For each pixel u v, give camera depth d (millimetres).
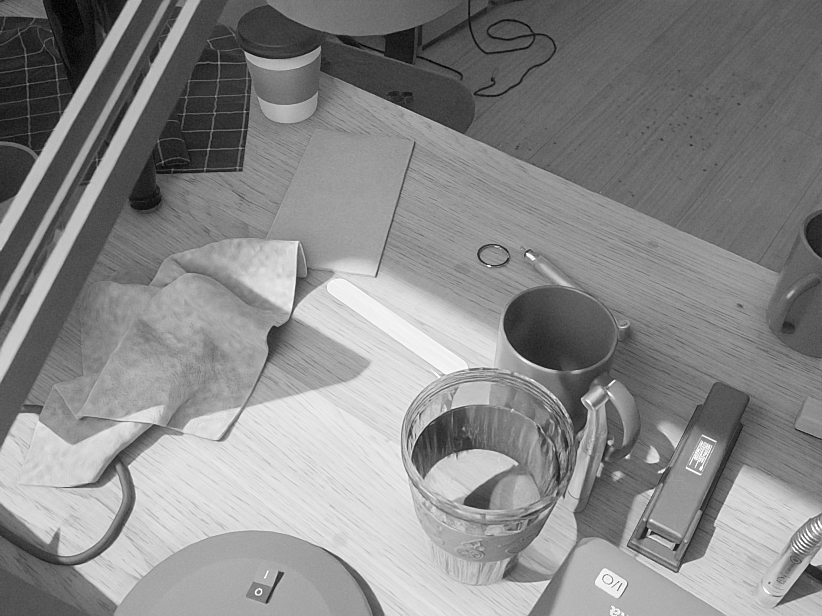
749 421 650
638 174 2032
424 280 747
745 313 726
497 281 747
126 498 592
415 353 690
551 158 2069
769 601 544
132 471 613
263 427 640
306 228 786
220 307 651
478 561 515
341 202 811
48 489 602
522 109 2207
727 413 603
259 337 651
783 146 2115
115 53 268
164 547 574
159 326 662
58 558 561
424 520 508
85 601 548
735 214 1939
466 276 751
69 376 670
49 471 608
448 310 723
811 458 628
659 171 2041
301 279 746
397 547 576
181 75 272
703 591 558
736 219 1927
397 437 636
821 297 647
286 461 620
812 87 2295
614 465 622
